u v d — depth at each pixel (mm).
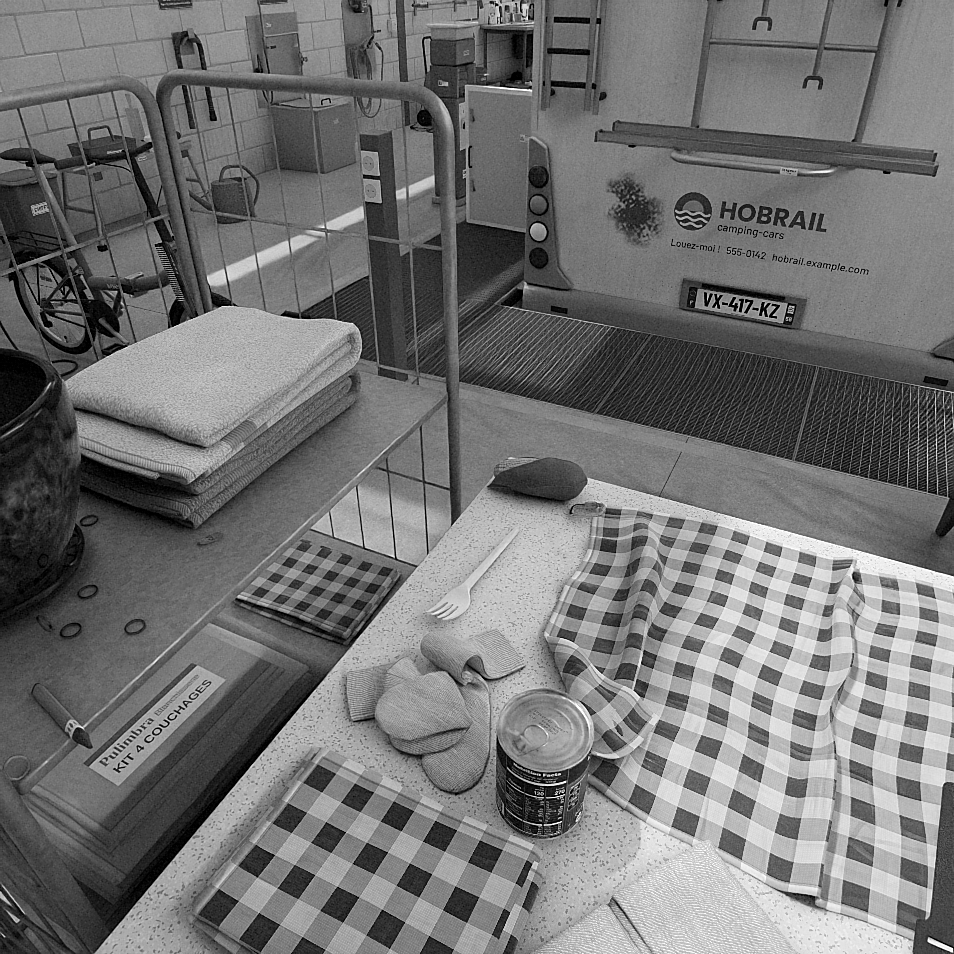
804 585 968
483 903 613
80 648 728
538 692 696
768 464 2794
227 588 798
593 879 661
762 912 616
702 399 3211
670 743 772
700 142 2818
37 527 700
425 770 748
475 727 784
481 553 1025
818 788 713
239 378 951
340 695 828
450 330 1096
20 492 663
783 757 756
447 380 1148
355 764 724
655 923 619
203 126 5911
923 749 766
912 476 2734
